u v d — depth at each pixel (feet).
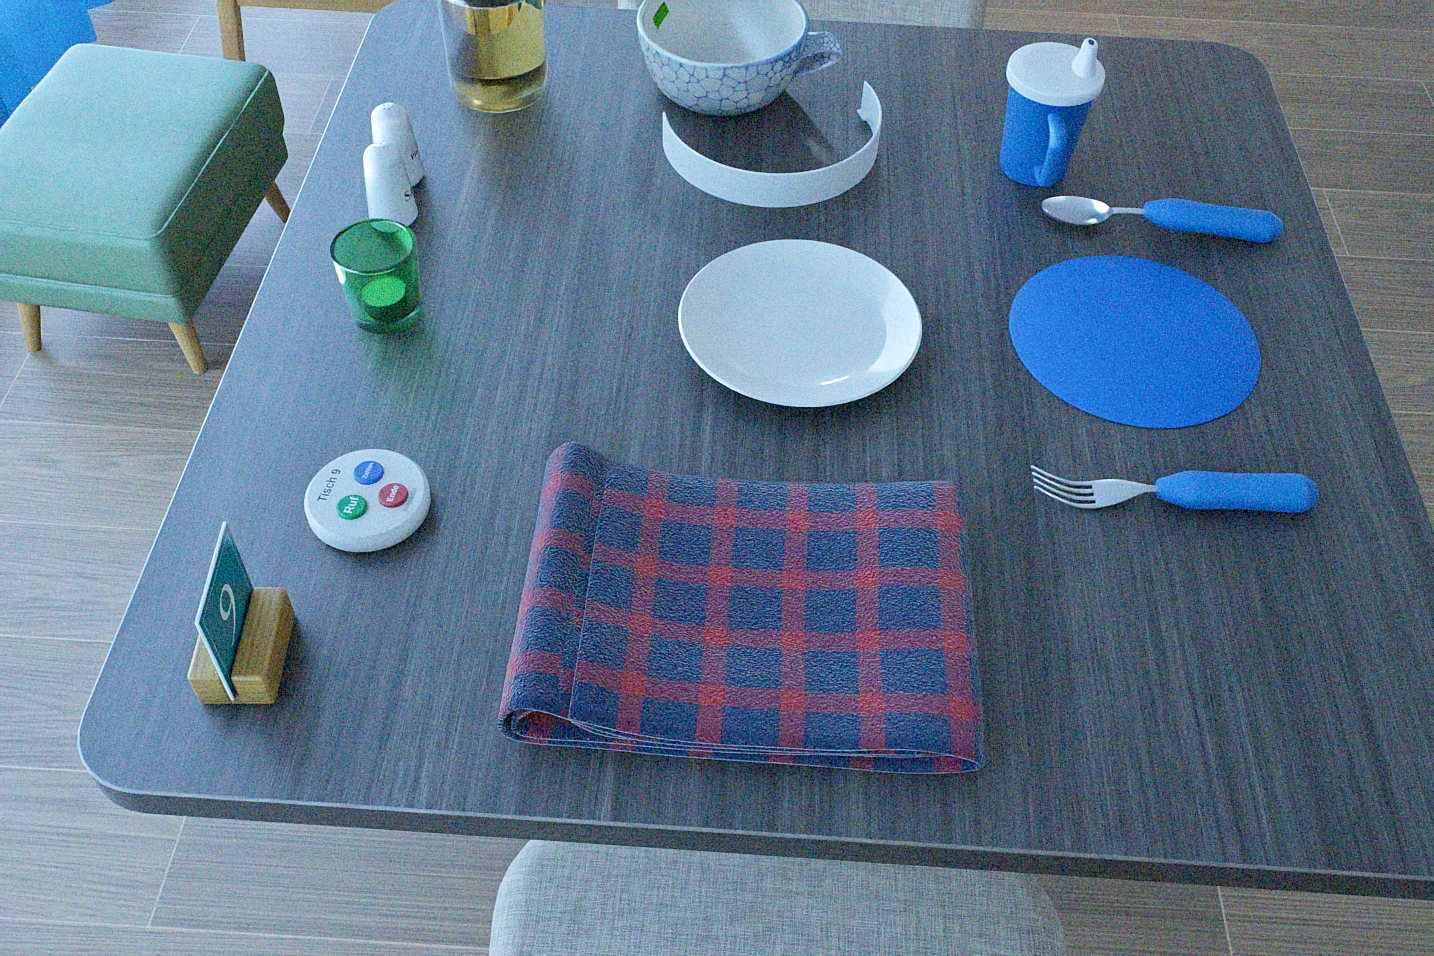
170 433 6.553
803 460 3.271
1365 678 2.910
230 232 6.771
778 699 2.748
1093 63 3.744
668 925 3.459
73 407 6.646
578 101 4.205
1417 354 7.140
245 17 8.931
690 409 3.370
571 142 4.068
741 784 2.709
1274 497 3.149
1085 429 3.361
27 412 6.617
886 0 5.437
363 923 5.016
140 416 6.620
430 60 4.329
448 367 3.443
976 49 4.452
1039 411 3.397
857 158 3.893
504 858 5.195
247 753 2.725
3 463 6.404
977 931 3.478
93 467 6.402
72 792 5.325
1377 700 2.875
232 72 6.836
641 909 3.487
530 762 2.729
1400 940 5.078
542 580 2.847
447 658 2.882
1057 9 9.258
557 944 3.428
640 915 3.477
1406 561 3.119
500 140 4.065
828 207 3.900
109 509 6.242
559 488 3.026
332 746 2.740
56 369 6.810
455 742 2.753
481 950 4.963
